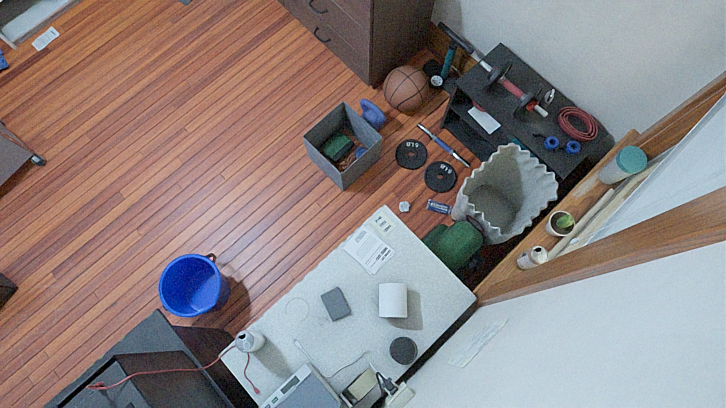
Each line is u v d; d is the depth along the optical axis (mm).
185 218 2427
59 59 2704
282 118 2583
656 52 1615
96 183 2487
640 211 914
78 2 2813
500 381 755
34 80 2667
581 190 1772
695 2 1396
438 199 2443
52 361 2232
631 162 1607
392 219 1675
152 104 2616
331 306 1578
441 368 1260
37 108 2616
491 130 2256
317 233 2398
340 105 2321
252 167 2503
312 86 2637
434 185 2448
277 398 1416
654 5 1503
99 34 2749
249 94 2626
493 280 1680
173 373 1299
